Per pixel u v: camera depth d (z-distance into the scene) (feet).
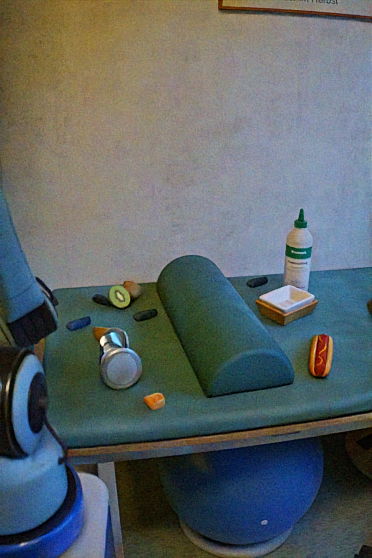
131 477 5.318
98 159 4.544
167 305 4.257
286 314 4.053
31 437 1.957
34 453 2.039
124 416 3.095
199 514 3.995
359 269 5.184
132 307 4.404
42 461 2.041
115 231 4.815
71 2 4.015
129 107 4.426
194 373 3.526
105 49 4.209
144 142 4.562
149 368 3.575
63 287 4.923
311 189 5.009
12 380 1.877
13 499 1.932
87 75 4.262
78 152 4.489
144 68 4.326
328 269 5.372
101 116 4.411
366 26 4.506
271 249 5.168
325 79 4.632
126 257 4.928
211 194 4.850
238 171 4.814
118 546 3.490
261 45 4.421
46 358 3.672
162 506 4.956
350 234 5.268
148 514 4.856
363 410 3.304
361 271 5.138
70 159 4.499
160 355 3.728
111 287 4.759
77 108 4.349
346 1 4.340
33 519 2.017
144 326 4.111
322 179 4.991
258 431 3.215
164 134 4.568
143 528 4.692
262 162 4.823
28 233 4.670
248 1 4.210
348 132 4.861
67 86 4.265
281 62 4.507
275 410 3.181
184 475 4.046
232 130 4.662
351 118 4.814
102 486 2.525
